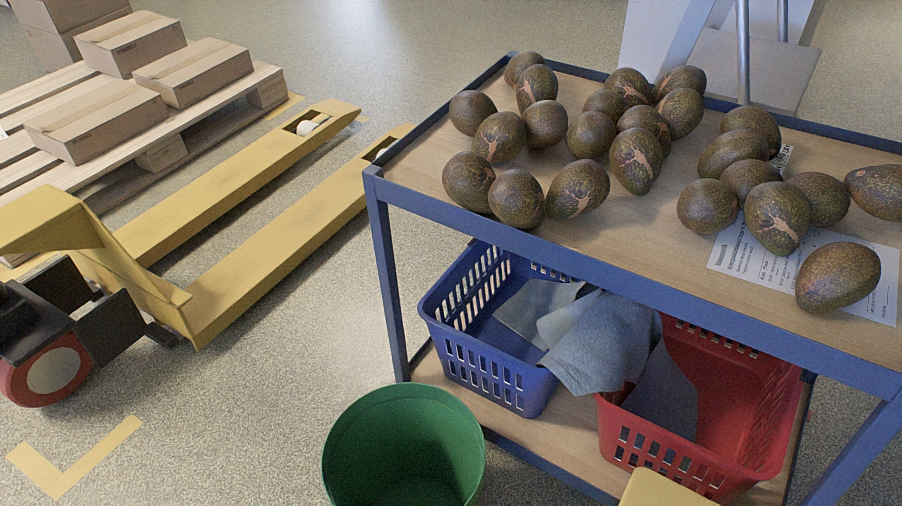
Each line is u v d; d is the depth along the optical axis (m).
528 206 0.786
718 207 0.770
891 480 1.307
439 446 1.249
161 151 2.161
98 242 1.454
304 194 2.105
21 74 2.836
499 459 1.363
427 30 3.086
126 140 2.124
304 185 2.143
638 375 1.194
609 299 1.151
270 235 1.821
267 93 2.485
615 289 0.782
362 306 1.713
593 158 0.928
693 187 0.788
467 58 2.841
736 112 0.925
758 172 0.808
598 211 0.871
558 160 0.967
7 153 2.082
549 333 1.283
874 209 0.778
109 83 2.237
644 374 1.214
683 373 1.301
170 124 2.196
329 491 1.046
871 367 0.646
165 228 1.859
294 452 1.390
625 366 1.150
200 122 2.480
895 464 1.332
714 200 0.769
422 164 0.970
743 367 1.307
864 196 0.779
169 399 1.505
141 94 2.170
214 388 1.525
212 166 2.246
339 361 1.575
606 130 0.899
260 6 3.381
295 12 3.305
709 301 0.713
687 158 0.961
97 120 2.044
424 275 1.797
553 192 0.830
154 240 1.819
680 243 0.817
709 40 1.405
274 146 2.179
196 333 1.549
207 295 1.646
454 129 1.044
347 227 1.968
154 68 2.318
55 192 1.404
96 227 1.422
